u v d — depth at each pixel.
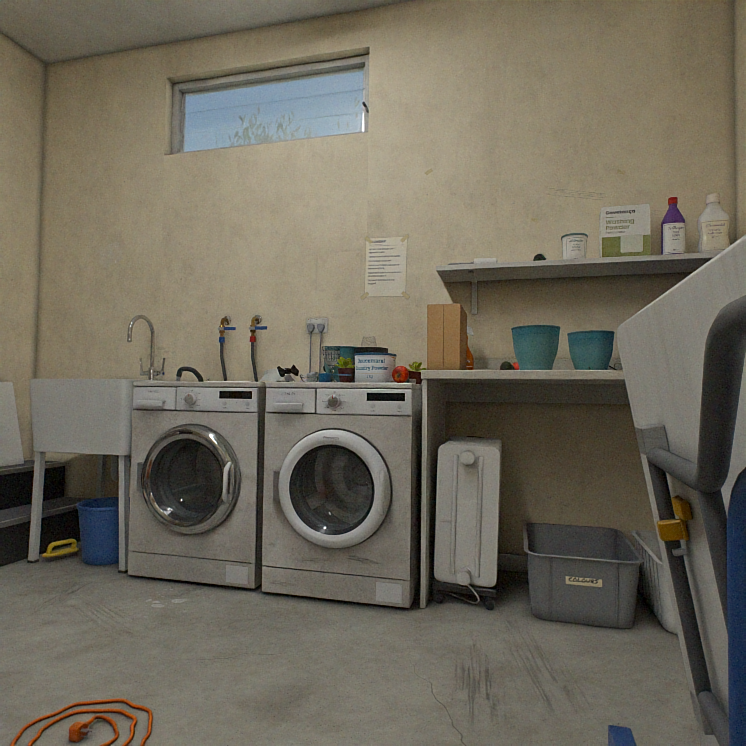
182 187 3.116
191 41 3.138
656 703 1.461
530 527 2.484
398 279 2.772
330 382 2.174
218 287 3.033
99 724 1.335
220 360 3.013
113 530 2.578
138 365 3.146
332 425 2.161
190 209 3.097
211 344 3.031
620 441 2.482
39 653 1.694
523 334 2.063
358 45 2.877
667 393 0.730
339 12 2.902
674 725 1.362
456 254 2.704
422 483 2.122
